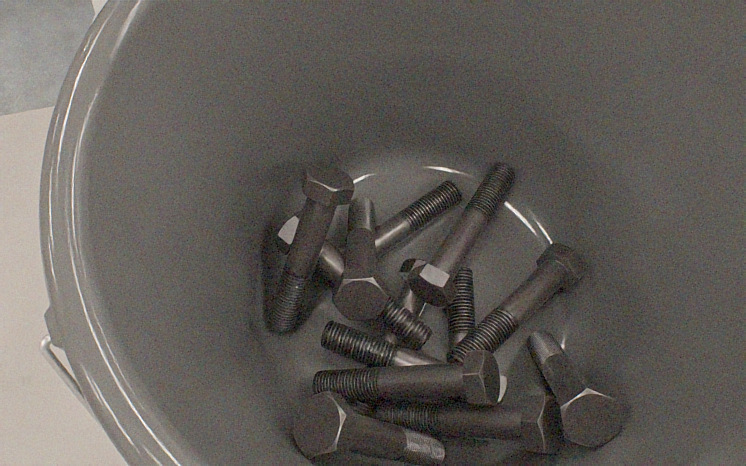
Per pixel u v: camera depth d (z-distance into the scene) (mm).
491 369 366
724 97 319
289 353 445
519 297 415
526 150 458
